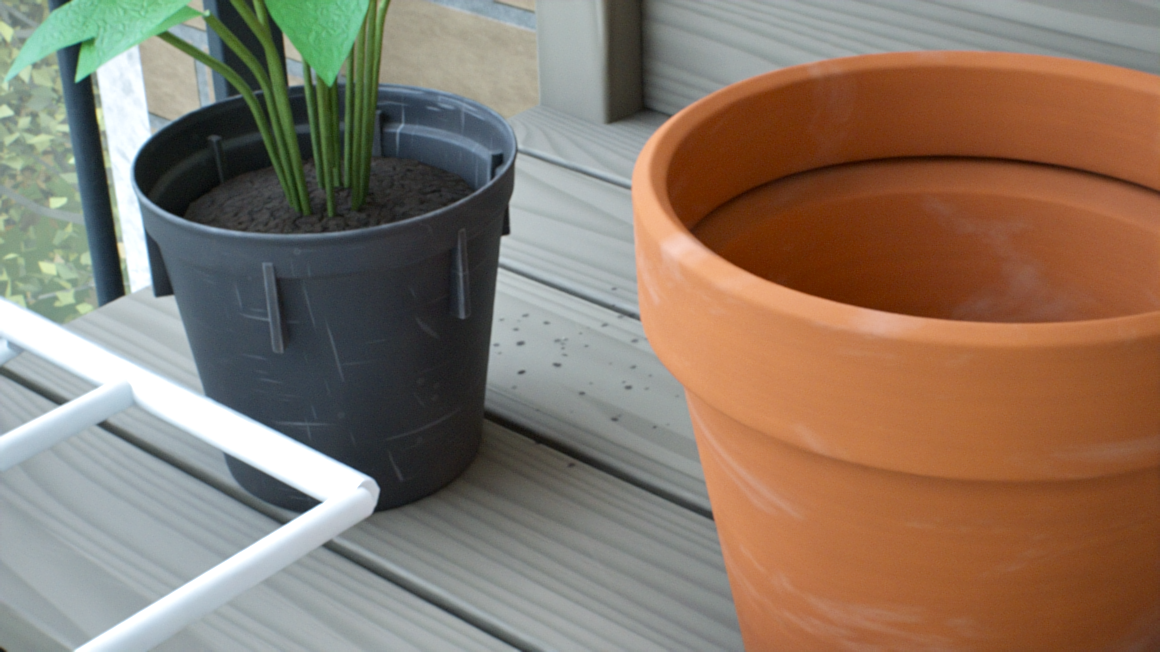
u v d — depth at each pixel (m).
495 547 0.574
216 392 0.582
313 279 0.539
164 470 0.616
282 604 0.554
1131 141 0.501
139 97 1.160
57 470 0.618
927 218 0.524
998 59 0.511
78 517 0.595
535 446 0.621
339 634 0.541
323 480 0.474
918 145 0.522
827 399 0.404
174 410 0.506
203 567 0.570
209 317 0.561
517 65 0.926
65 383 0.665
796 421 0.412
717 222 0.500
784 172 0.514
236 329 0.556
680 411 0.636
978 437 0.397
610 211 0.766
